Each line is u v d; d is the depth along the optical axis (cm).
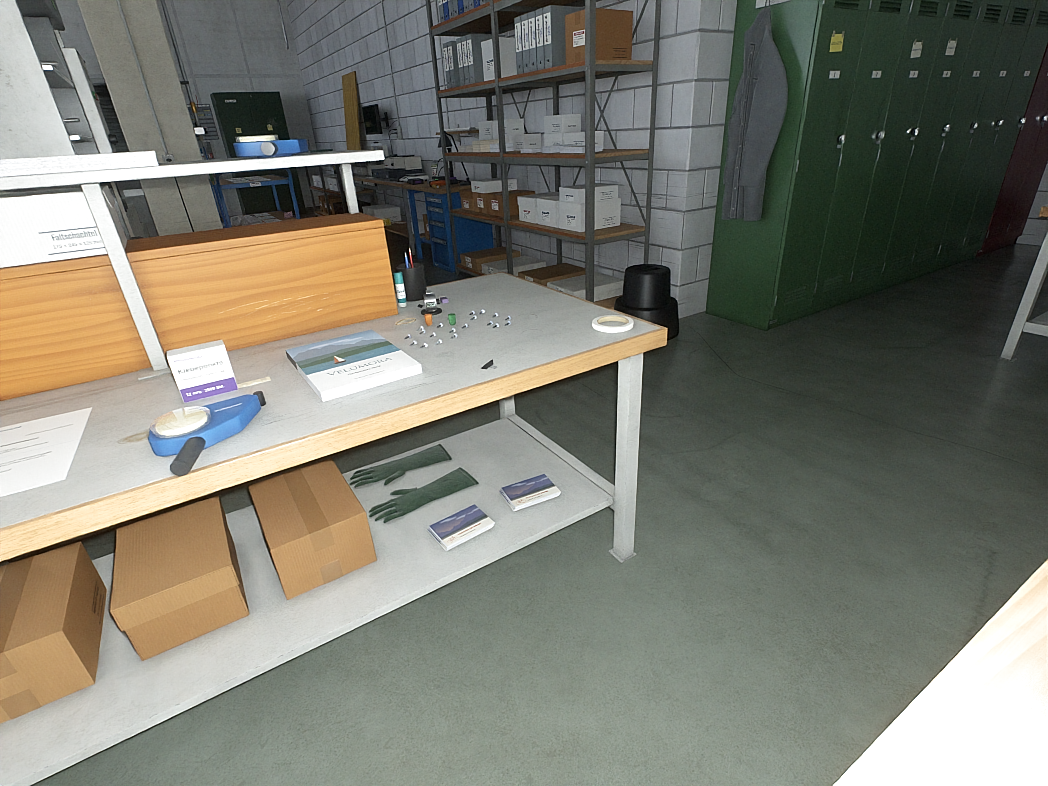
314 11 794.0
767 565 159.4
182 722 125.3
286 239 131.0
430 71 545.9
